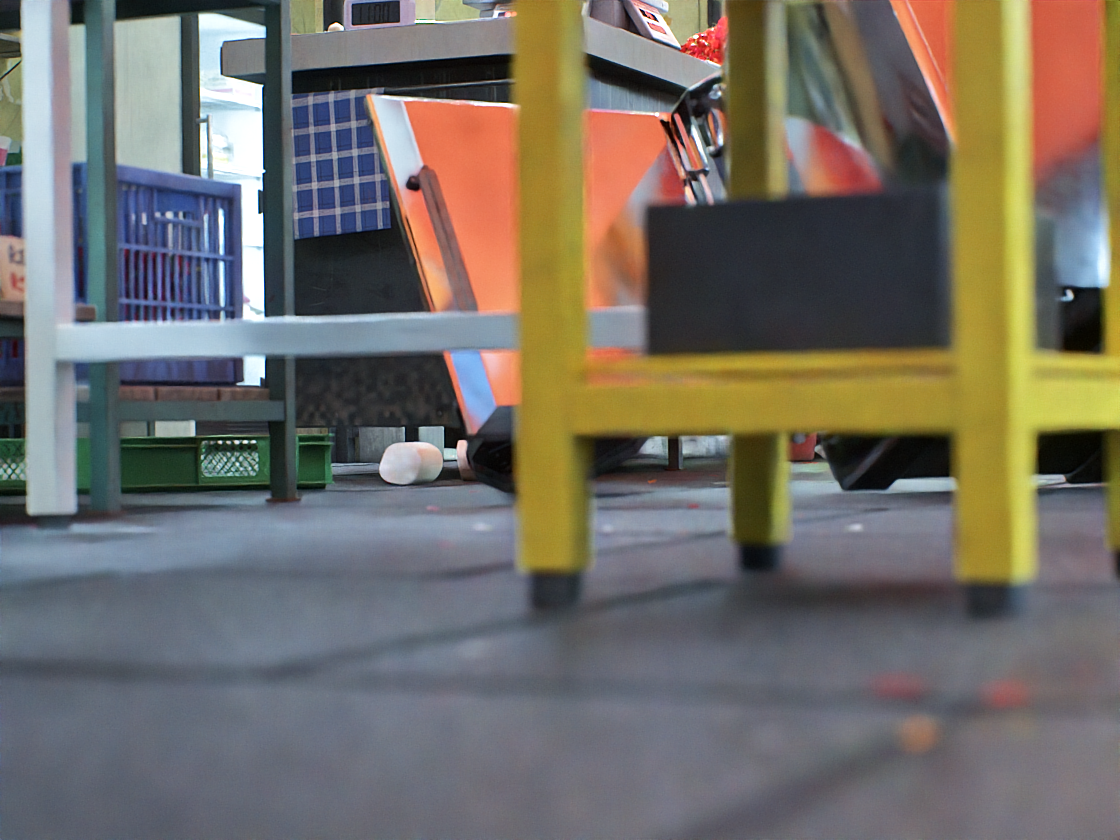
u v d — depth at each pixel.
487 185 3.506
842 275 1.458
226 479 3.902
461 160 3.513
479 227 3.452
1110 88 1.656
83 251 3.090
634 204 3.612
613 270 3.516
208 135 8.559
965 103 1.361
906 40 3.353
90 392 3.017
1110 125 1.656
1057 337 1.645
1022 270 1.367
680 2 9.080
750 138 1.779
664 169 3.683
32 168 2.552
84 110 8.745
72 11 3.555
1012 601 1.357
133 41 8.659
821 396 1.404
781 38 1.798
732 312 1.491
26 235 2.555
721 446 6.400
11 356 3.141
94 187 3.012
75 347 2.532
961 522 1.364
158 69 8.618
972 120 1.360
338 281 4.725
